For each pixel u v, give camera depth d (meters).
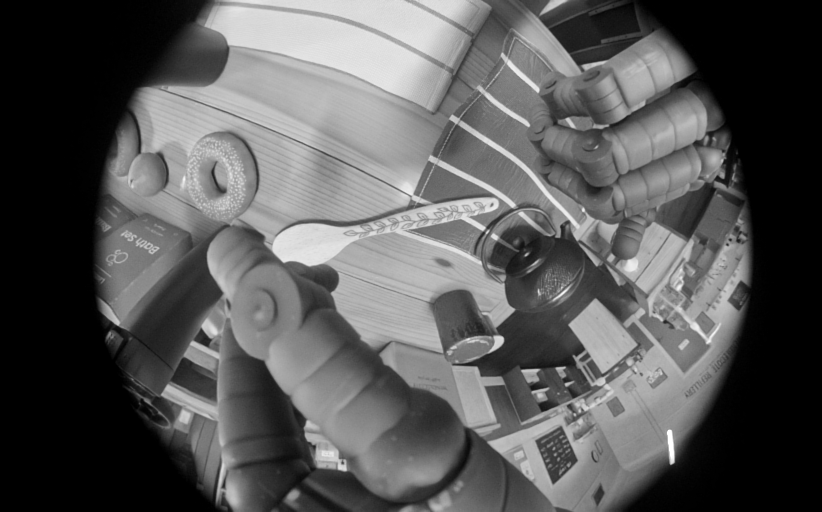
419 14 0.115
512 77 0.158
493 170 0.218
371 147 0.187
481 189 0.230
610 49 0.254
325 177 0.195
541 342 2.488
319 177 0.193
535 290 0.204
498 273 0.314
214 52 0.075
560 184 0.062
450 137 0.192
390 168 0.203
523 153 0.211
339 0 0.093
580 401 2.674
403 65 0.144
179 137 0.117
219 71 0.096
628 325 3.368
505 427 2.074
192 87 0.094
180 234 0.167
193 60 0.060
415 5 0.108
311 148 0.175
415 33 0.127
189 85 0.079
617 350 1.635
